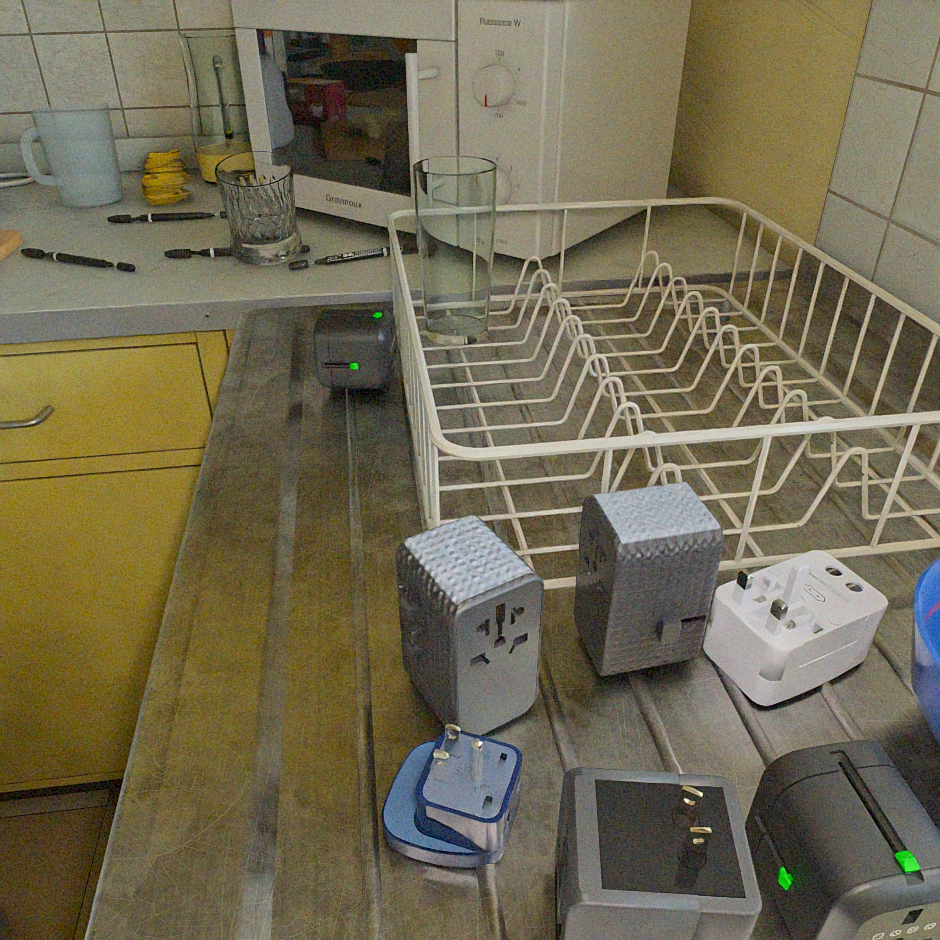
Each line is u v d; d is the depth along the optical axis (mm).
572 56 754
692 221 1010
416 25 788
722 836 249
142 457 910
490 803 303
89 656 1068
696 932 236
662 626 360
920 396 617
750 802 330
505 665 339
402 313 561
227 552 458
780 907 285
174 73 1199
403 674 389
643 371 617
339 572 453
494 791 302
